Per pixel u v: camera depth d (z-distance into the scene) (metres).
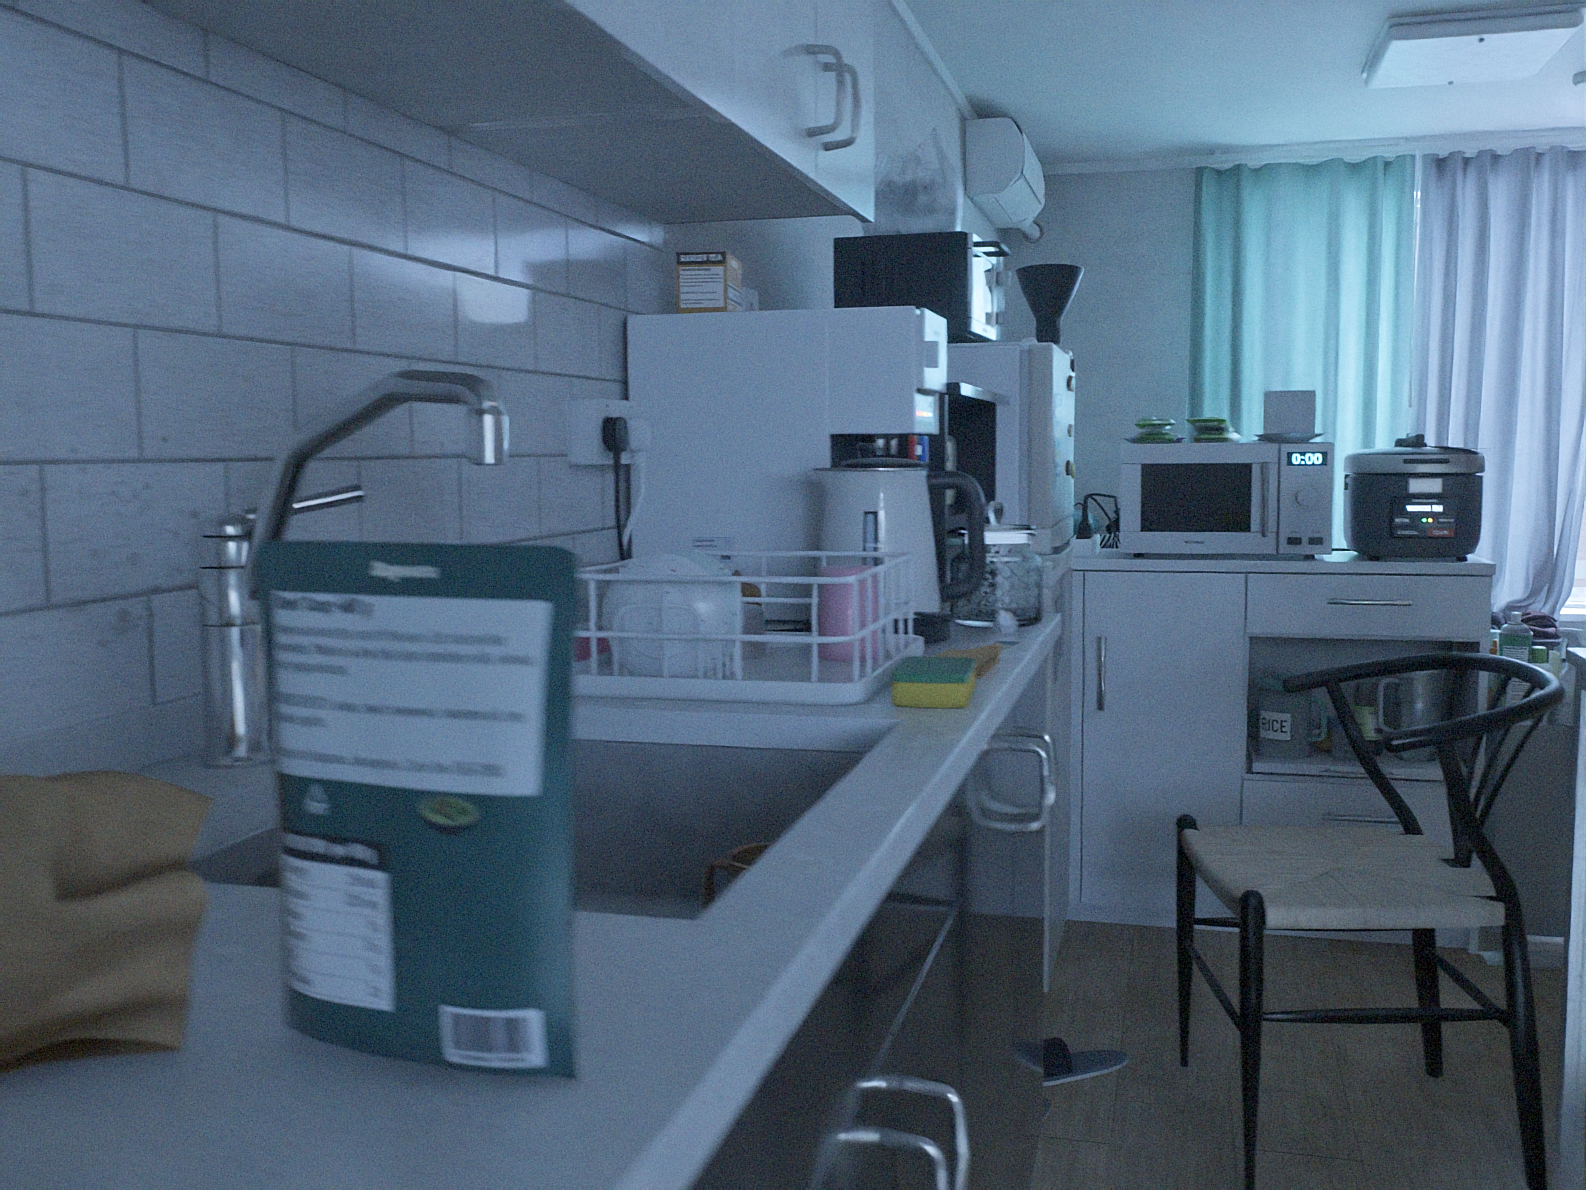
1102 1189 2.189
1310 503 3.148
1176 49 4.423
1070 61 4.550
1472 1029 2.776
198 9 1.108
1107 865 3.357
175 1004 0.615
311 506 1.121
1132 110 5.218
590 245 1.916
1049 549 2.718
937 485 1.803
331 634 0.558
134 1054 0.560
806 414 1.950
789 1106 0.741
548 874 0.534
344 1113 0.522
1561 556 5.635
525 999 0.535
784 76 1.626
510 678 0.529
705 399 1.983
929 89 4.418
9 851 0.568
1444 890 2.192
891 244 2.739
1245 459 3.195
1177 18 4.103
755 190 1.899
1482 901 2.133
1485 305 5.648
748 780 1.312
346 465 1.368
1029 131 5.549
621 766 1.342
